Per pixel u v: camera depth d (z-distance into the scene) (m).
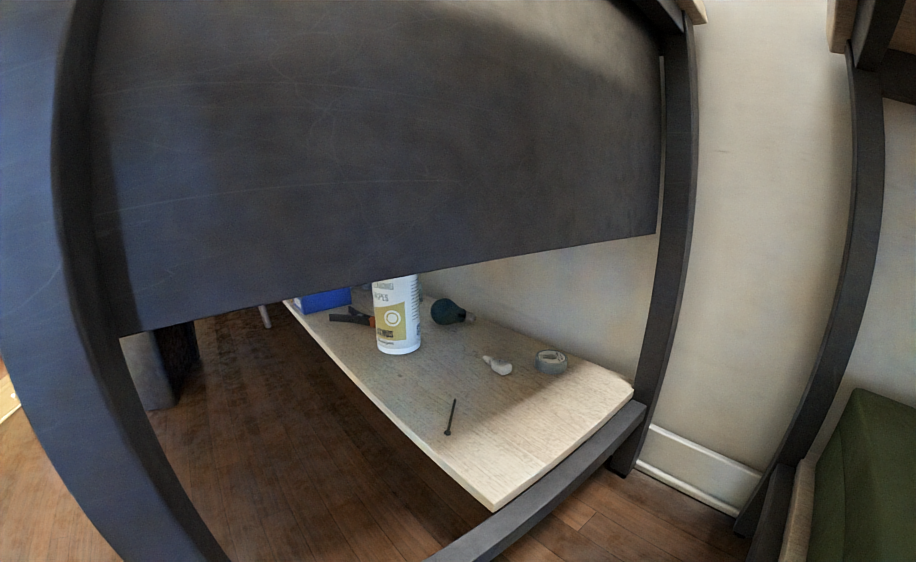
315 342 1.117
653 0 0.257
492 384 0.540
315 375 0.915
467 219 0.218
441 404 0.490
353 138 0.159
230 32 0.106
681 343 0.492
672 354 0.508
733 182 0.378
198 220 0.124
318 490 0.534
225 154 0.124
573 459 0.396
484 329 0.750
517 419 0.453
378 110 0.162
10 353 0.052
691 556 0.362
